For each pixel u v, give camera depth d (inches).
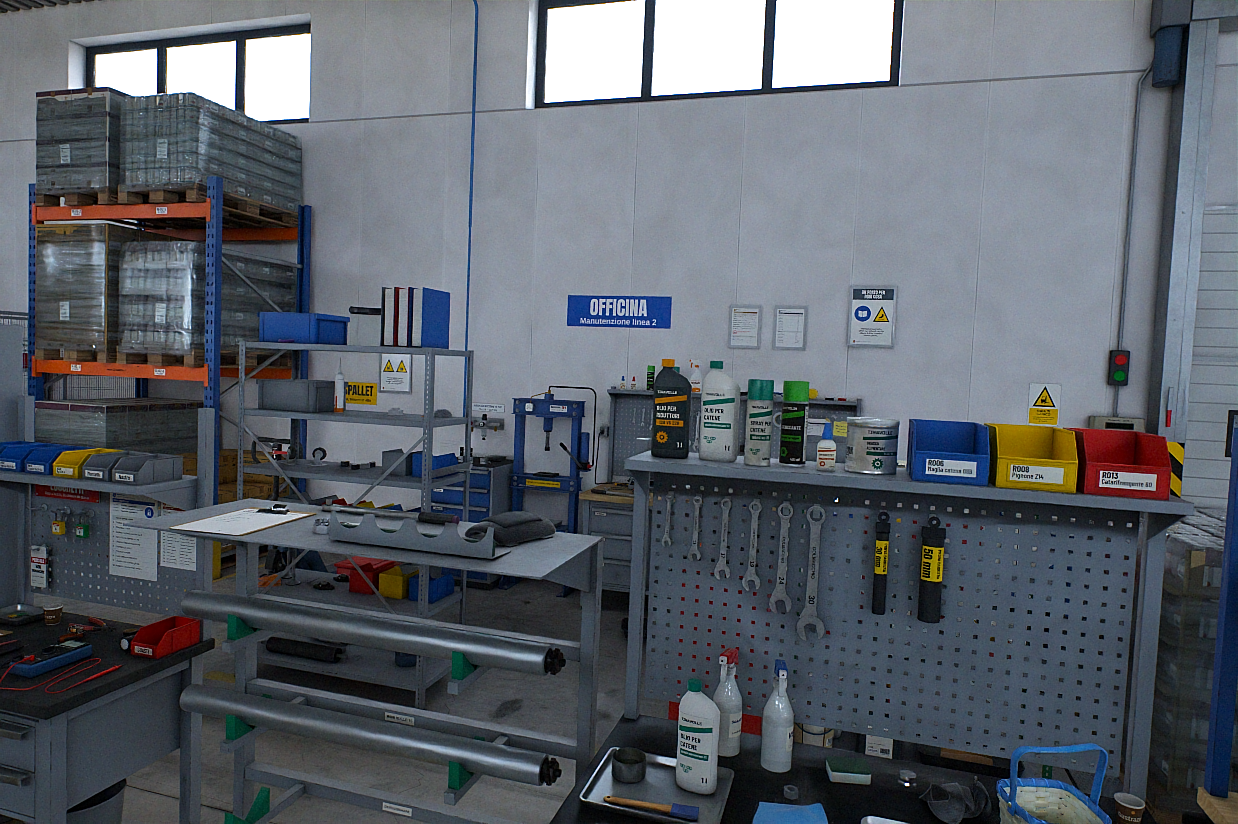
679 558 80.68
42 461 98.73
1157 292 204.52
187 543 99.87
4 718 83.23
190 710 86.22
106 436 249.45
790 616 77.55
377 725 79.98
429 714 89.78
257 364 281.13
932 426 71.86
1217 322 199.54
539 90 261.74
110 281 247.81
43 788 81.70
